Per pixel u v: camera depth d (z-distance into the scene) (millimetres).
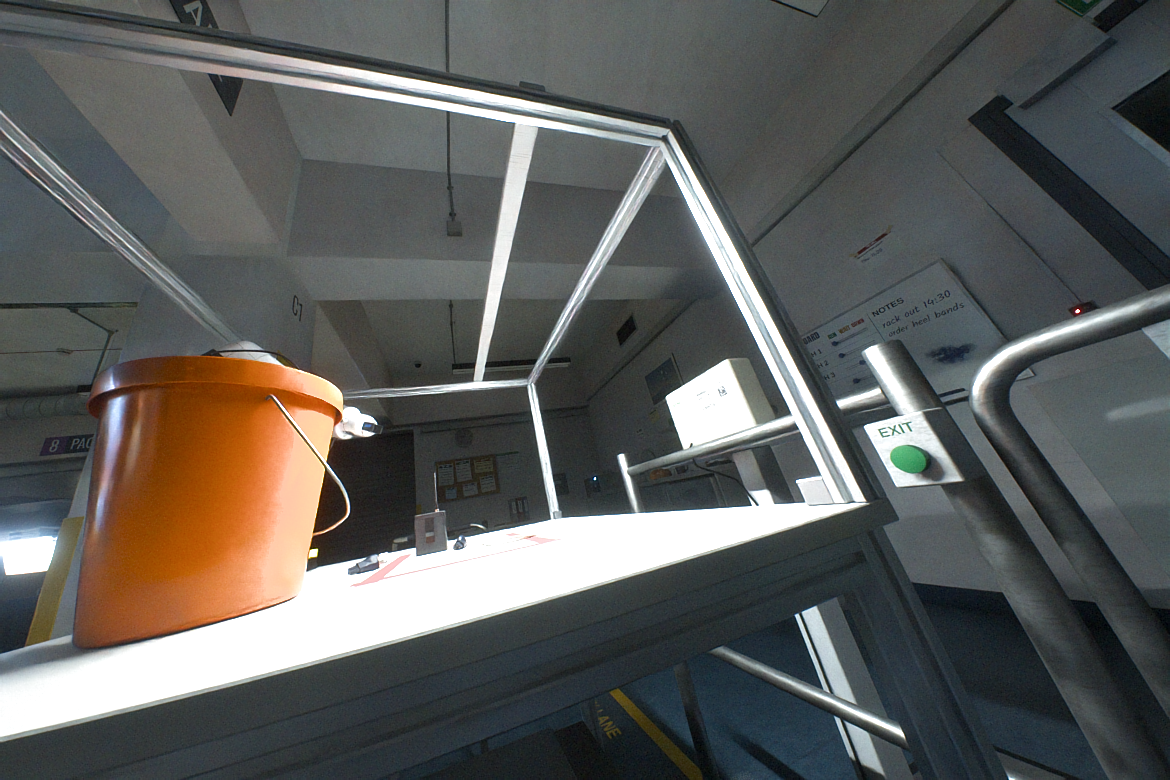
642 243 2428
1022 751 826
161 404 337
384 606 255
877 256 1792
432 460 4747
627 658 201
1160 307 283
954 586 1582
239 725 142
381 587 356
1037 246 1291
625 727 1245
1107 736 313
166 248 1486
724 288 2788
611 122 469
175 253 1487
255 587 339
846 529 271
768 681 702
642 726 1232
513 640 182
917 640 255
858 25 1780
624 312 4330
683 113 2159
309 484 423
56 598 947
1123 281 1120
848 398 530
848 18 1819
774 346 370
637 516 636
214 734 139
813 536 260
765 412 777
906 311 1682
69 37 300
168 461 324
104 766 127
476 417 5057
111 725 132
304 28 1477
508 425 5245
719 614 234
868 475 303
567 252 2197
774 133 2280
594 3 1587
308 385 430
